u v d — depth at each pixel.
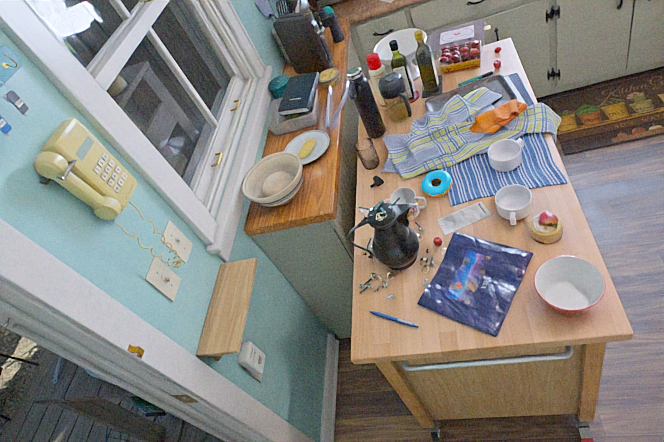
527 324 1.032
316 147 1.717
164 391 1.136
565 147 2.455
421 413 1.577
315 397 1.873
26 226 0.826
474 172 1.387
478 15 2.378
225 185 1.524
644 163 2.222
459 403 1.539
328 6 2.463
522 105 1.435
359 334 1.173
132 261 1.057
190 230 1.291
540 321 1.026
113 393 1.376
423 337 1.104
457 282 1.162
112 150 1.065
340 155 1.696
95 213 0.962
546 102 2.732
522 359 1.069
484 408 1.561
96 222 0.979
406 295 1.197
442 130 1.499
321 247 1.640
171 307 1.152
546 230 1.120
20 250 0.791
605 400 1.644
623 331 0.950
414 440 1.791
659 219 2.010
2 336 3.245
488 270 1.145
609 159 2.312
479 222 1.263
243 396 1.351
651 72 2.592
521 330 1.028
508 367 1.287
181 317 1.181
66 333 0.902
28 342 3.090
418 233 1.317
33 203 0.848
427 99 1.673
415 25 2.427
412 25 2.441
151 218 1.147
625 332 0.947
